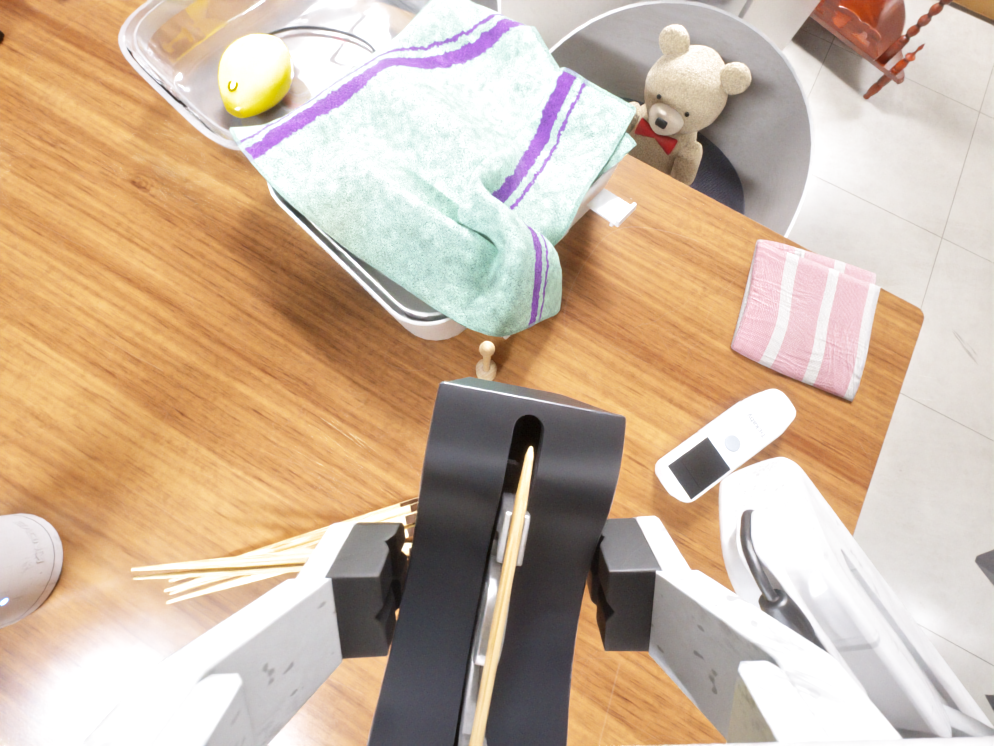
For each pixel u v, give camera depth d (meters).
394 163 0.365
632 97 0.798
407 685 0.071
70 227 0.419
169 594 0.346
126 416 0.380
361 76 0.375
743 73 0.511
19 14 0.474
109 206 0.427
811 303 0.437
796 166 0.682
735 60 0.692
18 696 0.327
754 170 0.750
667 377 0.418
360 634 0.071
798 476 0.172
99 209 0.425
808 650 0.053
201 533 0.361
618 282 0.439
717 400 0.415
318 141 0.370
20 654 0.334
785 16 0.955
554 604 0.076
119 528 0.359
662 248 0.451
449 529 0.074
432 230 0.324
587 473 0.069
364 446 0.386
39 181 0.429
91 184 0.431
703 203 0.467
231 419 0.385
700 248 0.454
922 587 1.089
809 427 0.414
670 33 0.524
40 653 0.335
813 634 0.123
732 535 0.161
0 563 0.306
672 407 0.411
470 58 0.415
